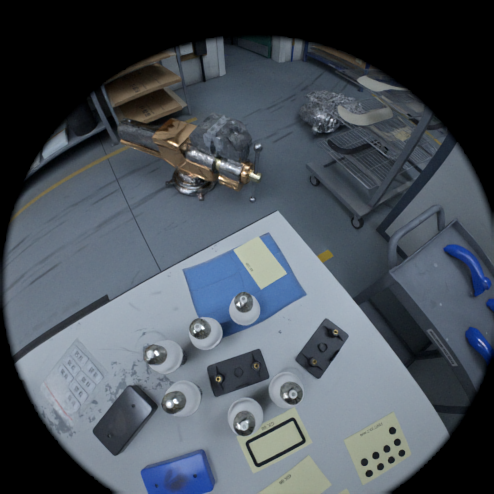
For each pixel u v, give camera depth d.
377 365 0.362
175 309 0.400
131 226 1.557
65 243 1.513
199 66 2.221
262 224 0.469
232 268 0.430
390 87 0.818
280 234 0.460
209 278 0.422
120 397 0.325
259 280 0.419
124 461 0.305
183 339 0.380
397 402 0.338
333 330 0.367
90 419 0.327
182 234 1.526
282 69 2.528
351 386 0.350
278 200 1.636
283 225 0.468
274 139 1.911
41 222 1.599
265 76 2.428
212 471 0.304
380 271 1.417
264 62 2.629
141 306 0.402
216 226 1.549
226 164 1.341
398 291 0.515
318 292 0.412
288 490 0.292
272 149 1.857
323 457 0.311
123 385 0.350
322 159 1.812
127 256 1.464
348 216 1.582
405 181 1.736
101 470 0.295
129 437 0.303
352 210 1.422
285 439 0.321
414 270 0.539
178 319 0.393
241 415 0.242
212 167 1.389
